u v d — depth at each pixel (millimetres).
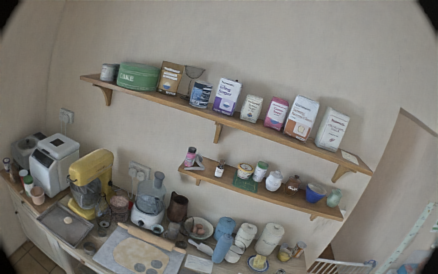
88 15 1150
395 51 881
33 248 1302
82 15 1155
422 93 899
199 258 1128
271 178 1110
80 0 1120
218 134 1176
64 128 1462
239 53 1087
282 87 1100
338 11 903
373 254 1525
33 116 1314
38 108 1351
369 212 1938
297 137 980
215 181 1081
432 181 1086
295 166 1213
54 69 1326
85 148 1467
